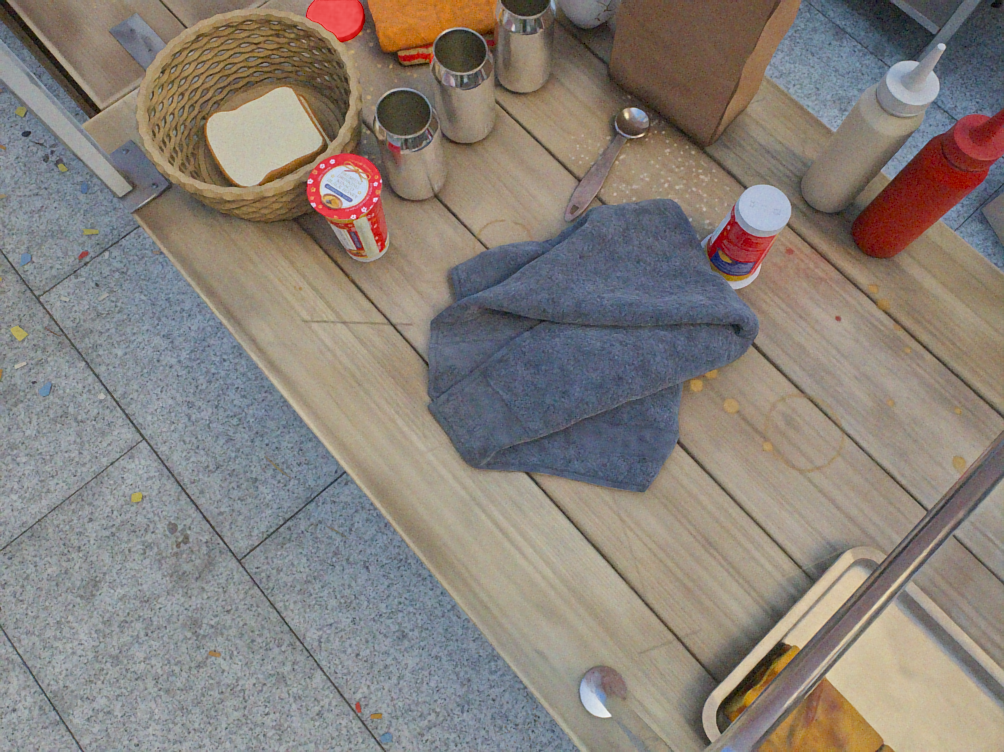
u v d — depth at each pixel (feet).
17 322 5.460
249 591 4.896
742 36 2.074
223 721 4.660
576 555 2.171
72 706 4.680
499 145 2.589
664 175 2.557
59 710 4.673
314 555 4.970
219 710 4.679
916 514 2.212
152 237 2.474
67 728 4.652
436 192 2.488
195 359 5.382
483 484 2.232
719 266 2.354
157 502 5.068
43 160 5.874
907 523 2.204
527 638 2.101
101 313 5.485
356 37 2.724
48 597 4.877
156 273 5.585
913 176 2.105
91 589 4.894
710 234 2.484
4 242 5.655
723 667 2.081
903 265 2.459
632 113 2.607
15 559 4.949
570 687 2.063
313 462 5.160
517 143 2.592
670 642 2.100
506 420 2.228
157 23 2.747
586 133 2.606
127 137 2.590
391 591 4.903
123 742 4.620
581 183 2.522
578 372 2.197
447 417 2.275
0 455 5.162
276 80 2.633
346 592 4.900
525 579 2.150
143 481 5.110
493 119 2.538
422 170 2.322
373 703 4.698
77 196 5.778
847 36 6.280
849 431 2.288
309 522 5.035
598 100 2.648
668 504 2.217
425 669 4.760
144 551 4.969
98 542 4.985
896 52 6.234
